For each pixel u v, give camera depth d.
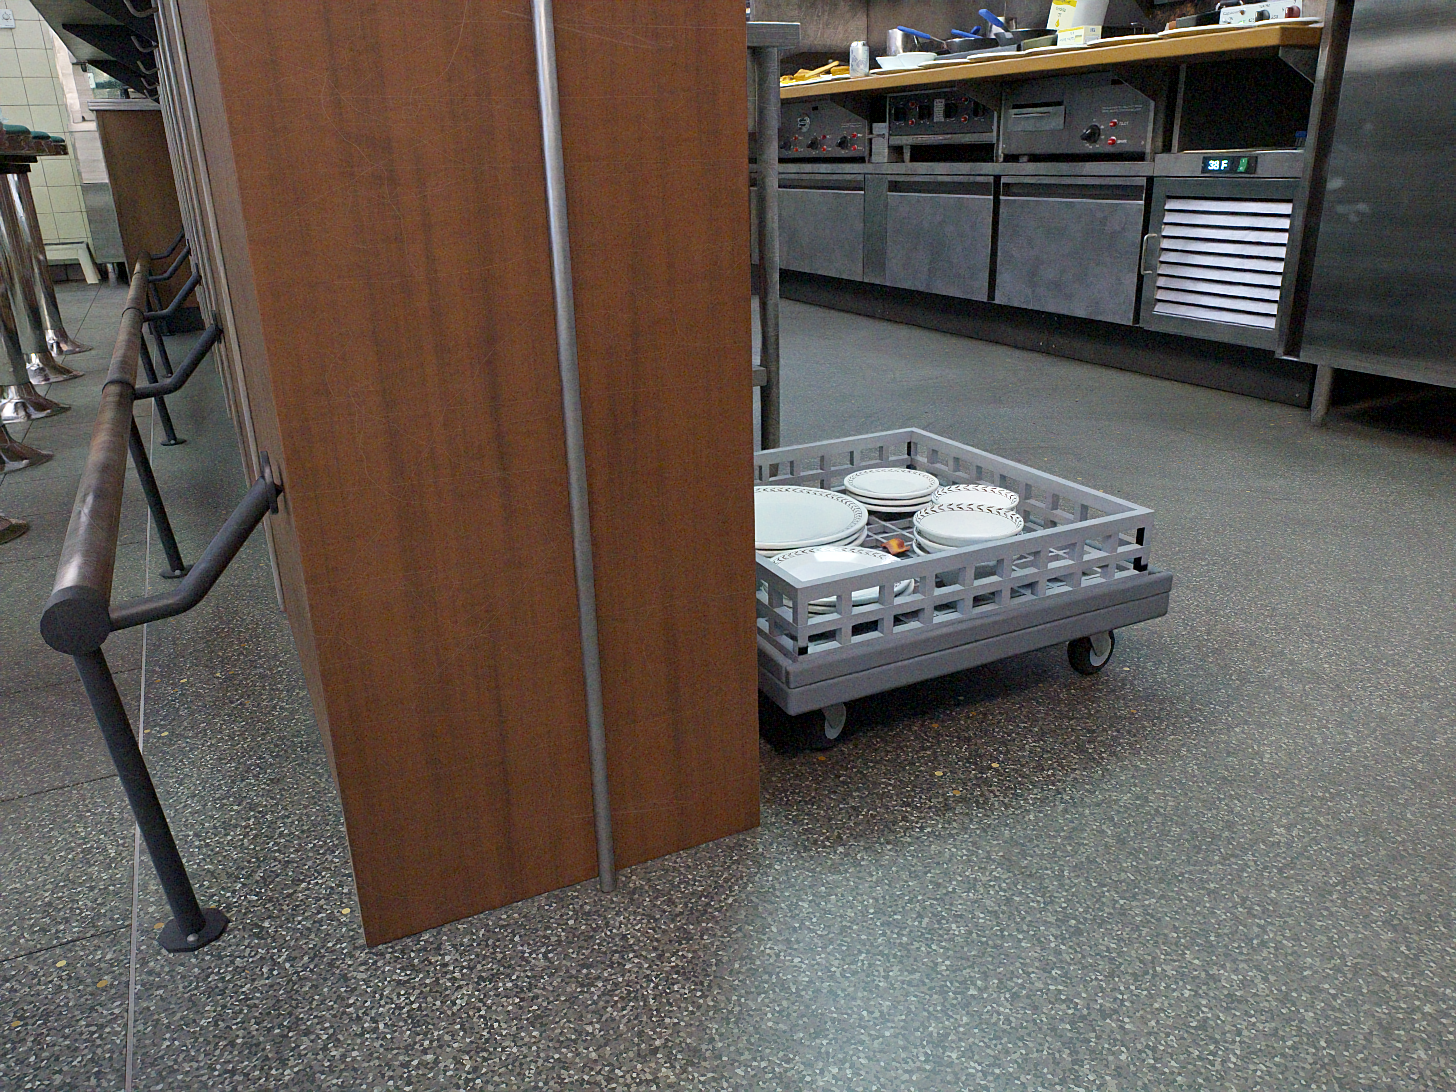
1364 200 2.309
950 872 1.051
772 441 2.294
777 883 1.043
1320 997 0.886
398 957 0.960
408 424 0.849
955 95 3.609
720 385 0.958
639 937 0.976
